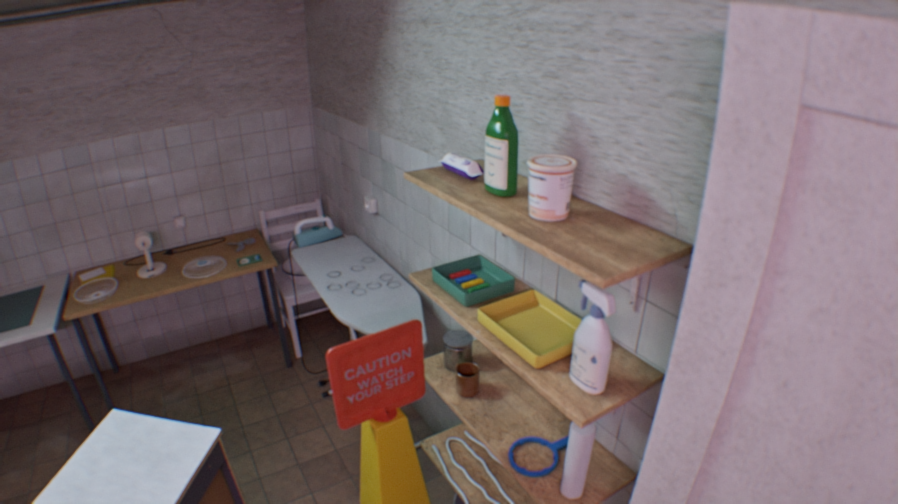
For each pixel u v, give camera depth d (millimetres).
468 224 1792
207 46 2673
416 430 2623
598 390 1090
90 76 2371
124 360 3031
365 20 2150
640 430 1267
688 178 984
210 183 2978
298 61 2998
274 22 2828
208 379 2959
